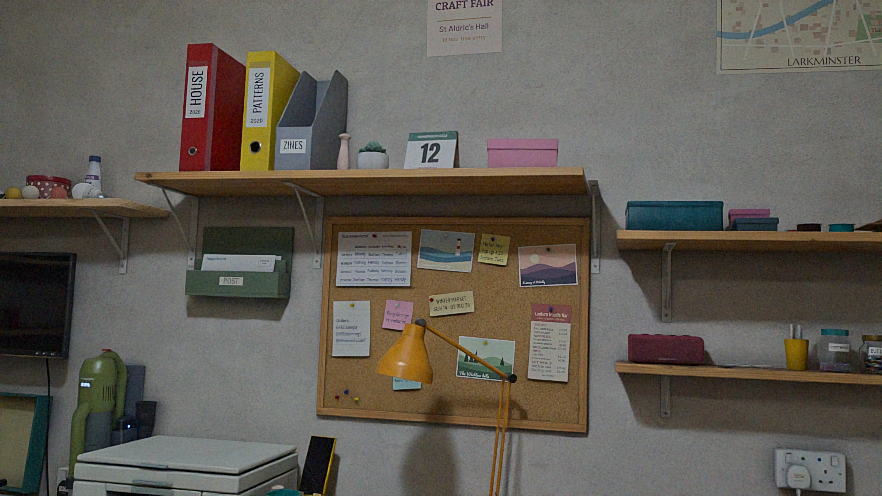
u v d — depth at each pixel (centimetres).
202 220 220.5
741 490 180.2
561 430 189.5
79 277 228.0
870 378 162.9
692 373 171.3
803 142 185.1
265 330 212.4
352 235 208.0
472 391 196.0
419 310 201.5
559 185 183.3
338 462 203.6
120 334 222.8
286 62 199.1
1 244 235.7
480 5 207.7
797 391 179.6
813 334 180.1
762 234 162.5
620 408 188.4
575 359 190.9
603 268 192.9
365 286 205.6
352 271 206.5
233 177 189.5
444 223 202.0
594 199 181.3
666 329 187.9
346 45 215.8
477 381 196.0
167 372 218.0
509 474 192.9
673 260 189.2
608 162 195.4
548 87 201.1
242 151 190.8
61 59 237.8
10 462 220.0
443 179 180.7
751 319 183.6
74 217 230.6
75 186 213.0
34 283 219.4
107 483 175.0
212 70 196.3
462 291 199.4
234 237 216.7
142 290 222.6
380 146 195.0
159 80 228.8
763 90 188.5
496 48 205.4
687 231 166.1
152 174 194.9
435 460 197.6
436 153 190.2
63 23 239.0
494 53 205.5
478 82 205.7
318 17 218.8
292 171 186.0
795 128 185.9
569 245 194.1
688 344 176.6
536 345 193.2
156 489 172.1
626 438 187.4
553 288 194.0
